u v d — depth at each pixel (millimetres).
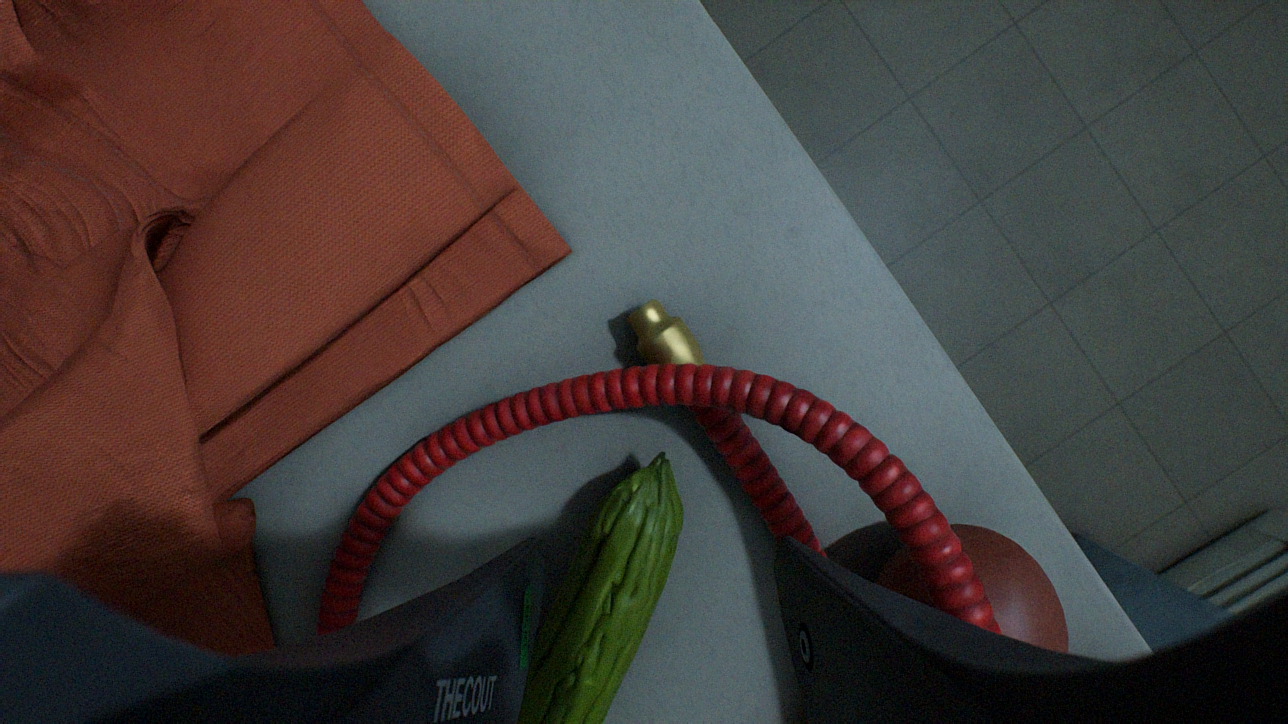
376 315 232
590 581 208
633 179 231
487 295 233
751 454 220
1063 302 1117
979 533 199
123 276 185
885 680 76
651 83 229
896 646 73
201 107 228
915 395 232
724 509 237
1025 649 66
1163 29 1084
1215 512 1130
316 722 53
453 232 207
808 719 113
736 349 233
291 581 244
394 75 190
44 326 204
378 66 189
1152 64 1088
